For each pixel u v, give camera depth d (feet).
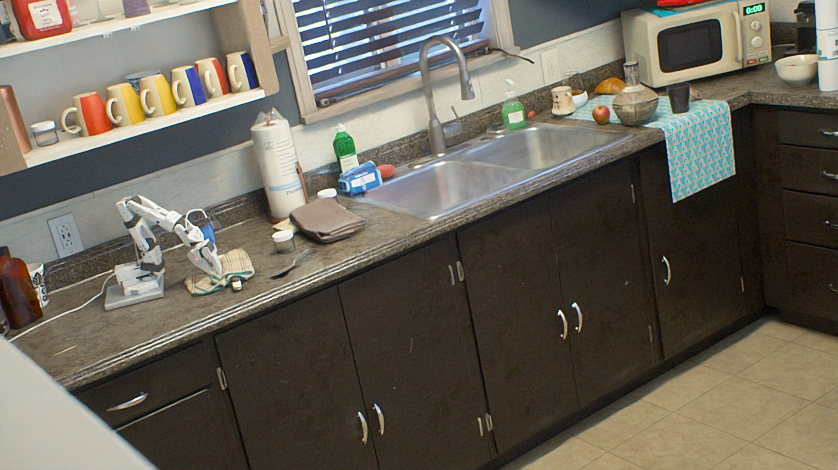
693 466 10.665
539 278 10.723
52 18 8.709
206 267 9.231
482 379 10.570
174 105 9.480
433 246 9.867
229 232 10.649
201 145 10.512
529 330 10.774
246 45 9.939
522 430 10.975
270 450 9.245
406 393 10.002
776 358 12.377
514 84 12.094
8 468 1.162
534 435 11.463
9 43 8.799
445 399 10.295
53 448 1.186
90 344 8.512
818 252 12.059
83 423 1.230
